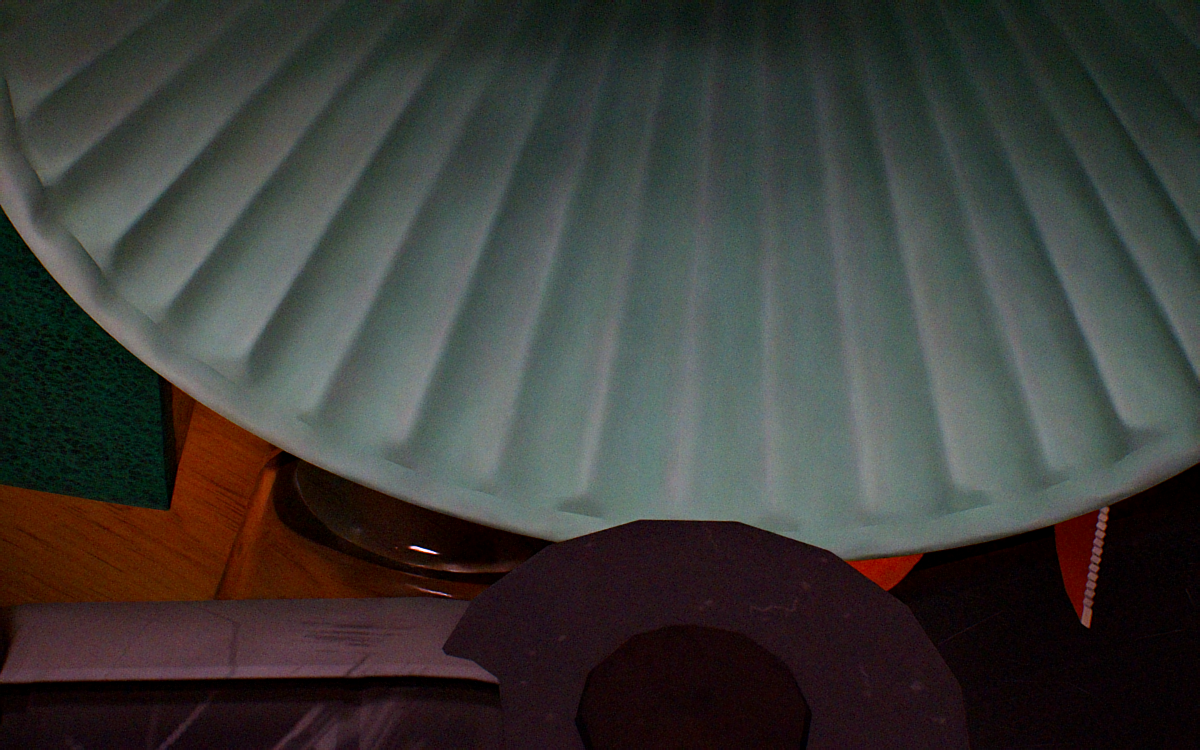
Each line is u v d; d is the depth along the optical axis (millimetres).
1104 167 176
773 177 203
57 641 89
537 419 205
